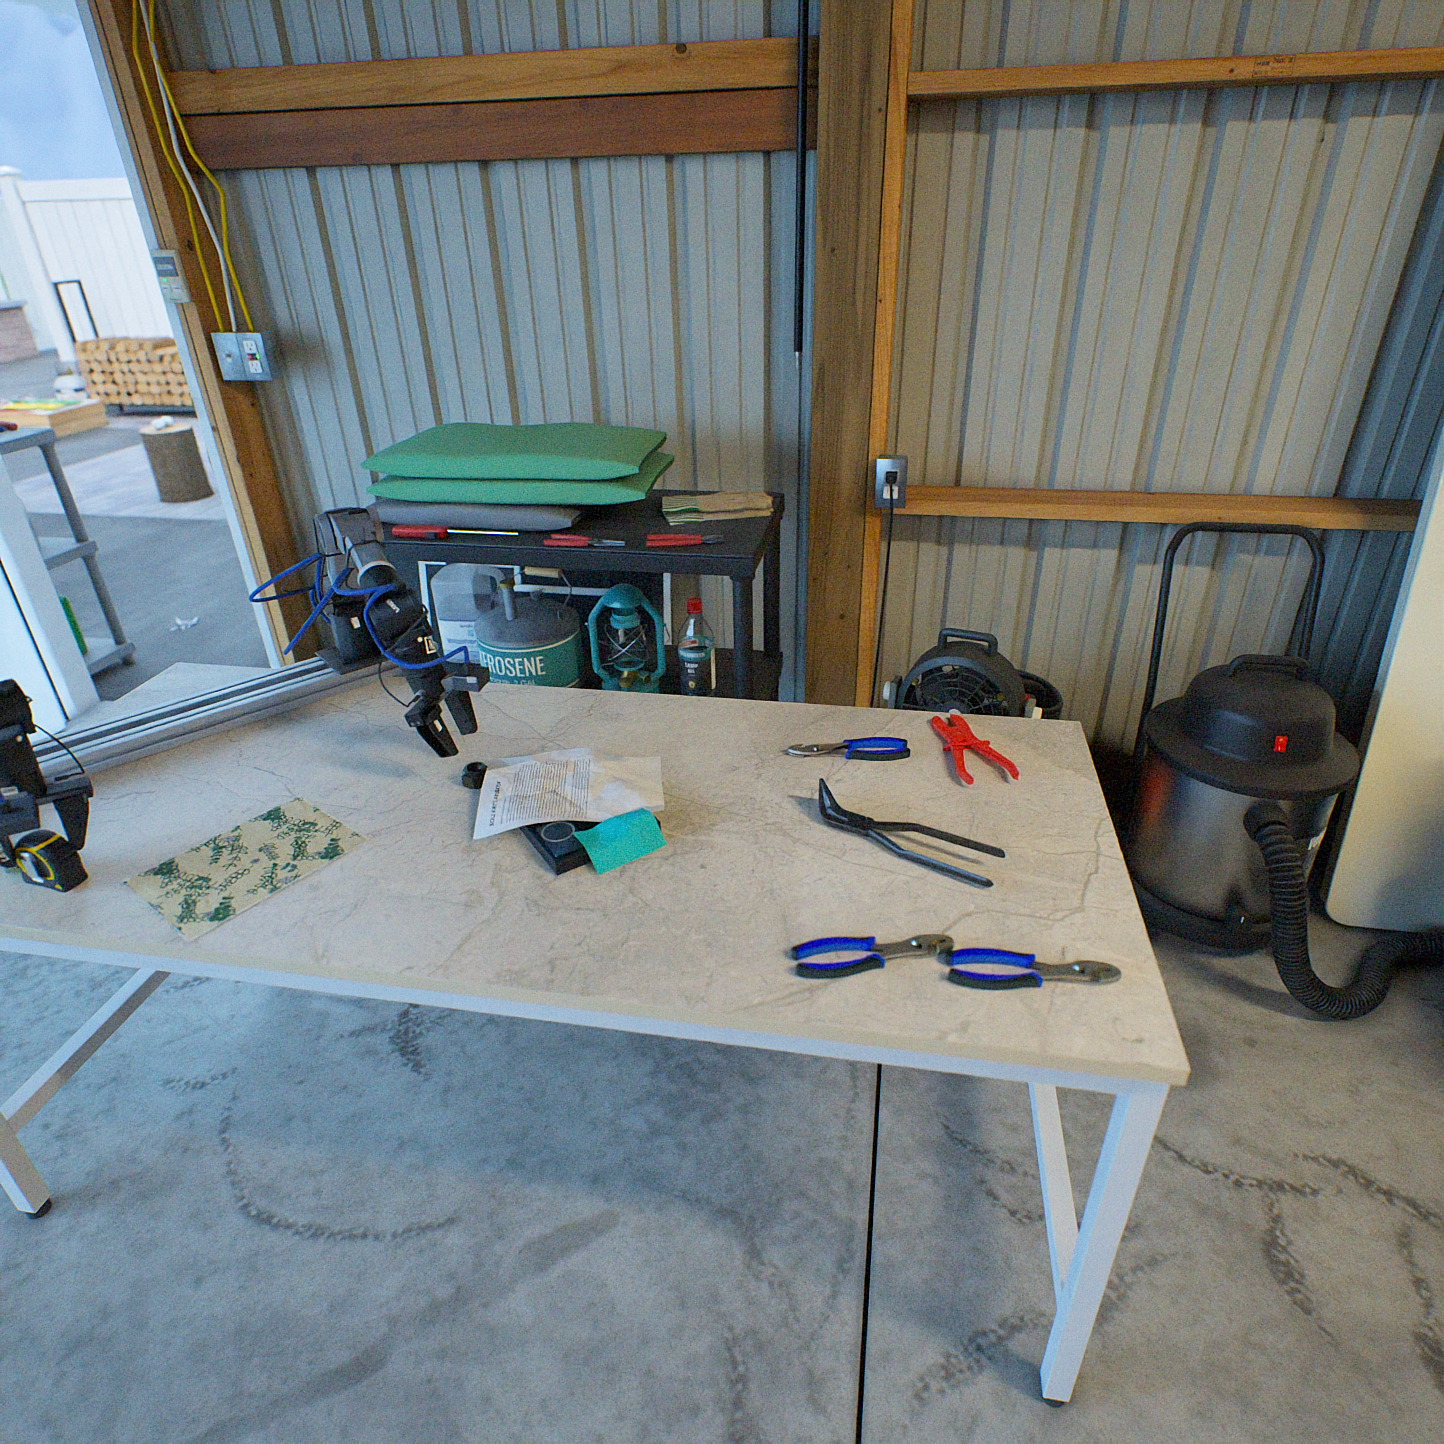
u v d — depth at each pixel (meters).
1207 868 1.974
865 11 1.789
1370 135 1.848
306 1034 1.953
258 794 1.446
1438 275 1.934
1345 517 2.067
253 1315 1.455
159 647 3.741
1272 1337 1.395
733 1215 1.582
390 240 2.301
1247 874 1.945
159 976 1.834
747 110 1.992
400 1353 1.402
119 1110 1.796
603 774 1.431
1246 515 2.105
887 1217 1.573
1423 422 2.070
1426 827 2.052
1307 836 1.910
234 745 1.582
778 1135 1.717
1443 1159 1.645
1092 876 1.228
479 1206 1.606
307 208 2.302
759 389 2.308
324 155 2.198
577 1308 1.454
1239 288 2.012
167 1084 1.847
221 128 2.213
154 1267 1.525
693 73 1.968
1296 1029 1.908
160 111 2.185
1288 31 1.792
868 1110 1.760
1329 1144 1.676
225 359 2.392
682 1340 1.409
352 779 1.479
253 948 1.141
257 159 2.232
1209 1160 1.653
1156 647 2.168
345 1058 1.895
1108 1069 0.971
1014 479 2.302
